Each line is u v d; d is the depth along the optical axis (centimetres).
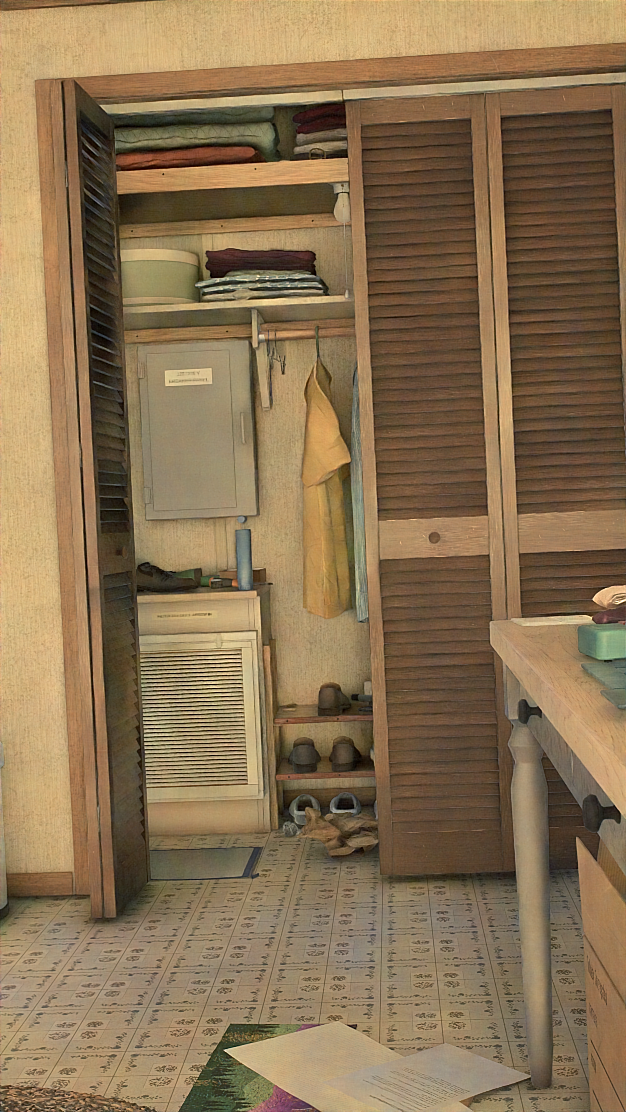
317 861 391.1
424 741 366.6
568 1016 263.5
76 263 335.3
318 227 458.5
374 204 363.3
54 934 332.2
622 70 356.7
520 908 231.5
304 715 433.5
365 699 450.7
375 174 363.9
